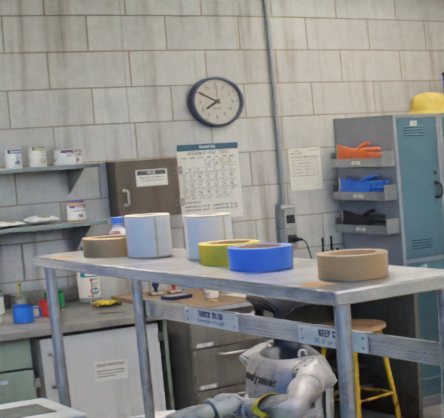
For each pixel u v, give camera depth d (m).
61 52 5.211
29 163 5.039
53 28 5.186
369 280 1.834
